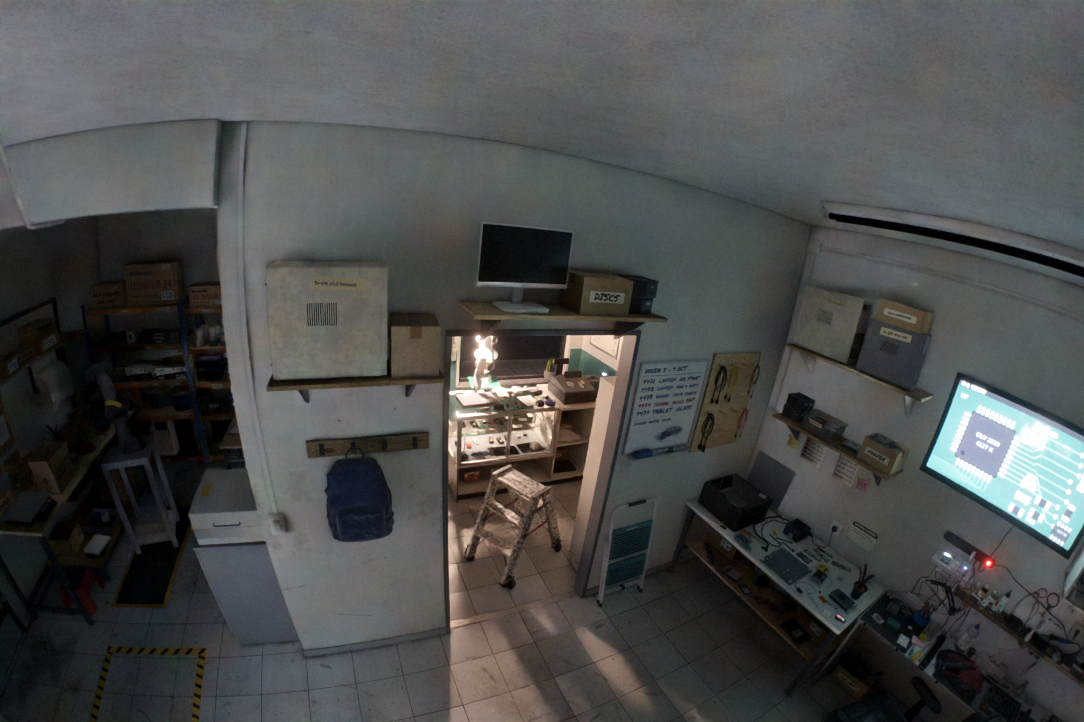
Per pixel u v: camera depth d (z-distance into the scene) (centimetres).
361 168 146.5
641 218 208.6
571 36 60.4
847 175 112.4
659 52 61.7
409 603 231.4
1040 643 110.7
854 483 248.8
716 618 285.5
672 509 308.7
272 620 207.6
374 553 208.7
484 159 165.9
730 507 281.3
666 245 221.2
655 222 213.1
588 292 183.7
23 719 74.7
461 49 69.2
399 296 171.3
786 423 274.2
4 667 88.5
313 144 135.1
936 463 194.1
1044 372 138.0
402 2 49.6
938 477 191.9
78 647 141.1
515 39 63.6
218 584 185.0
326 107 112.0
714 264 241.2
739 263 250.3
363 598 215.7
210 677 173.4
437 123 136.5
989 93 35.4
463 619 266.6
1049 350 135.0
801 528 272.8
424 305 177.5
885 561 222.3
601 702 216.3
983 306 169.5
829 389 267.9
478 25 58.4
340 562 201.3
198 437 369.4
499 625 266.5
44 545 136.6
